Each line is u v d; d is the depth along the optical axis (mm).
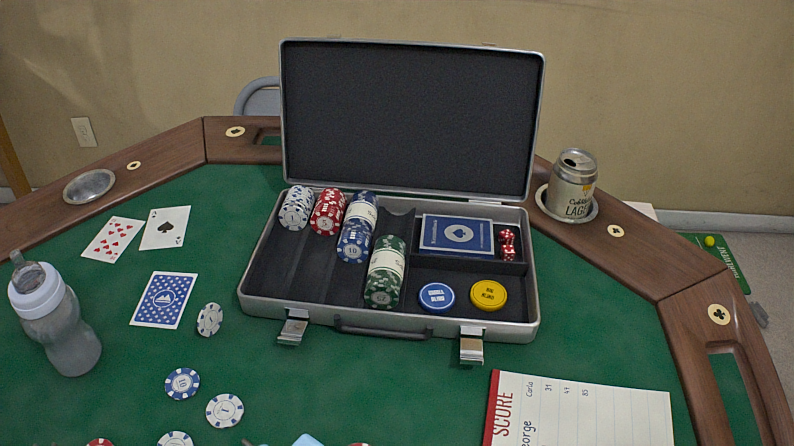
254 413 473
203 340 541
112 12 1410
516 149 640
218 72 1541
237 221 698
